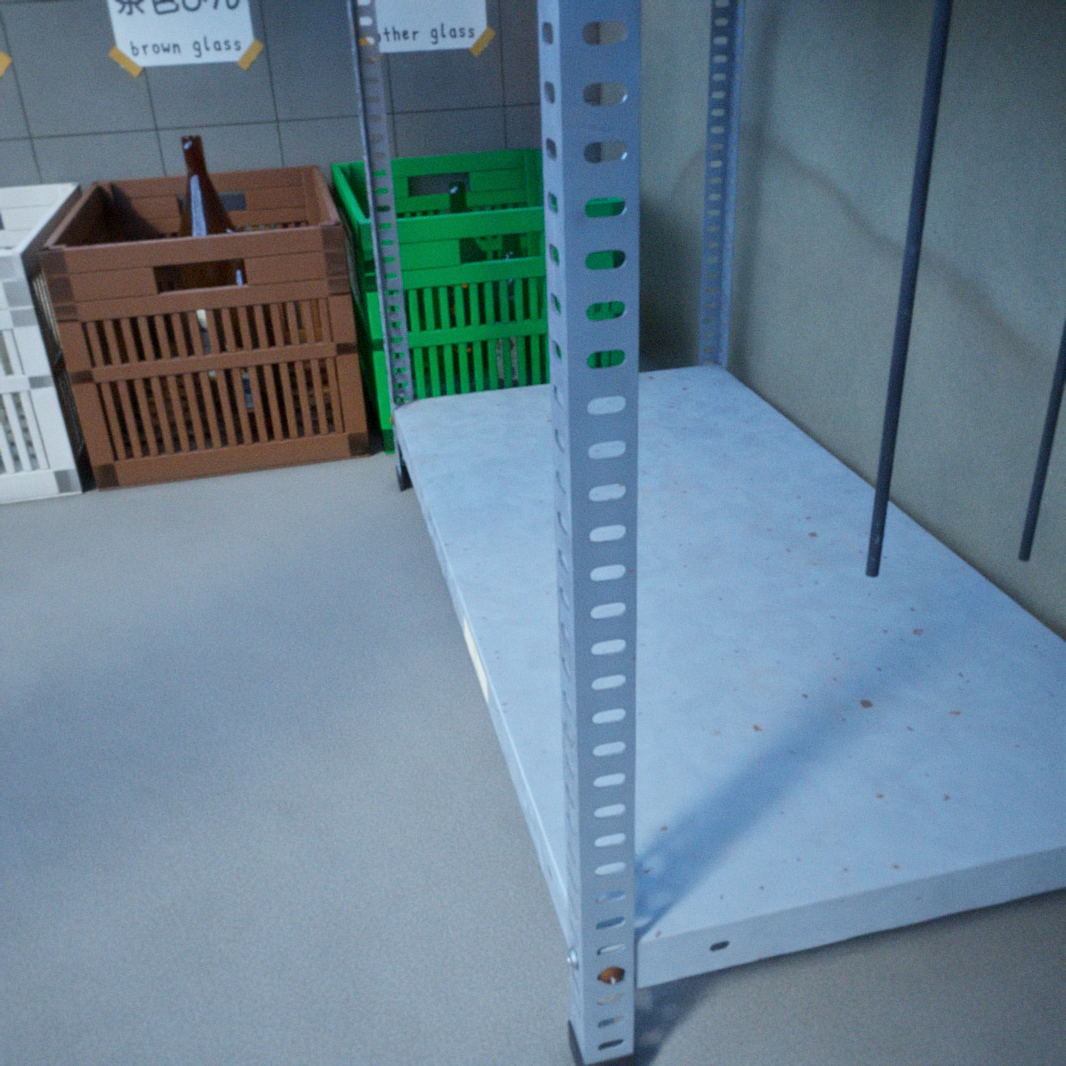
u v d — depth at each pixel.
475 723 0.978
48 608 1.191
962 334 0.985
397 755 0.942
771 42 1.268
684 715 0.791
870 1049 0.670
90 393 1.400
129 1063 0.682
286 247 1.377
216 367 1.424
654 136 1.697
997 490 0.968
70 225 1.476
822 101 1.172
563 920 0.657
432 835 0.852
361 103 1.203
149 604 1.190
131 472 1.461
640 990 0.715
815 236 1.231
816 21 1.160
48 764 0.950
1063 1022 0.682
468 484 1.164
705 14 1.440
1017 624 0.880
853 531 1.034
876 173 1.087
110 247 1.327
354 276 1.582
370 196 1.250
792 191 1.270
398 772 0.922
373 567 1.245
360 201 1.886
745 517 1.069
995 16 0.880
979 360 0.966
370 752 0.947
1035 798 0.699
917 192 0.410
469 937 0.760
